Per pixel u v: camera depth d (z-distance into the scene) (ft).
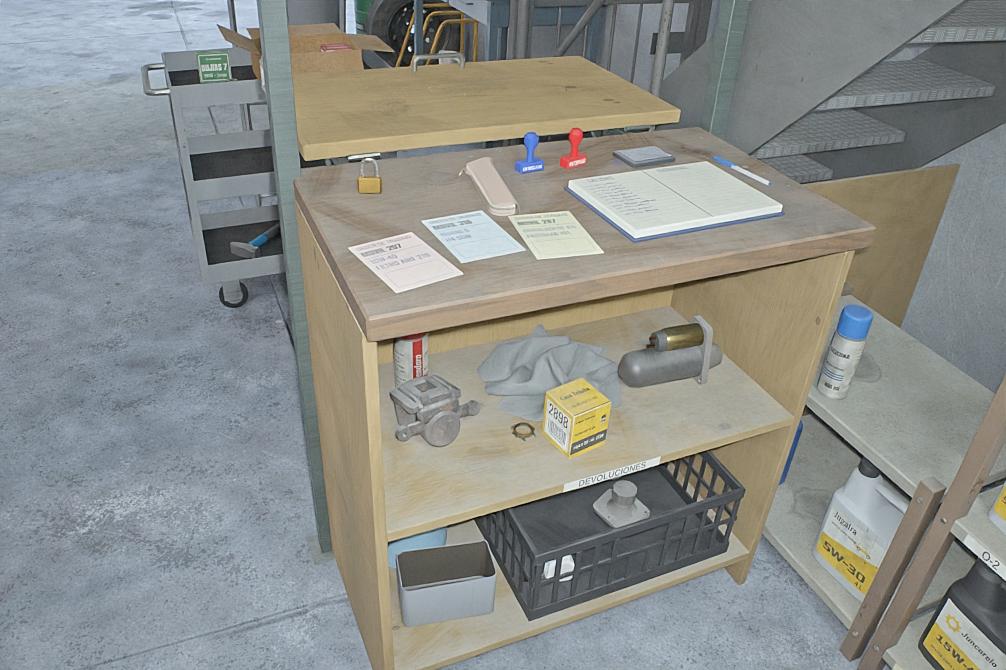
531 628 5.216
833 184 6.350
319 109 5.213
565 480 4.540
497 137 5.129
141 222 10.778
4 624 5.418
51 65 17.078
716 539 5.912
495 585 5.168
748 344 5.440
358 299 3.396
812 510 6.340
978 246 6.923
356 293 3.430
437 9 16.161
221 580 5.874
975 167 6.802
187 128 13.971
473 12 11.545
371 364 3.523
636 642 5.612
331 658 5.381
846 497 5.528
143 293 9.231
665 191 4.401
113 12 21.695
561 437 4.688
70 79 16.234
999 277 6.787
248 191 8.269
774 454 5.394
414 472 4.534
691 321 5.339
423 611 5.107
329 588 5.874
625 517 5.910
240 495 6.617
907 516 4.809
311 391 5.280
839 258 4.528
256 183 8.260
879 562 5.344
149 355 8.208
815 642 5.665
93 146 13.081
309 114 5.119
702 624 5.764
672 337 5.146
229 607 5.678
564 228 4.060
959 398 5.499
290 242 4.654
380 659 4.849
